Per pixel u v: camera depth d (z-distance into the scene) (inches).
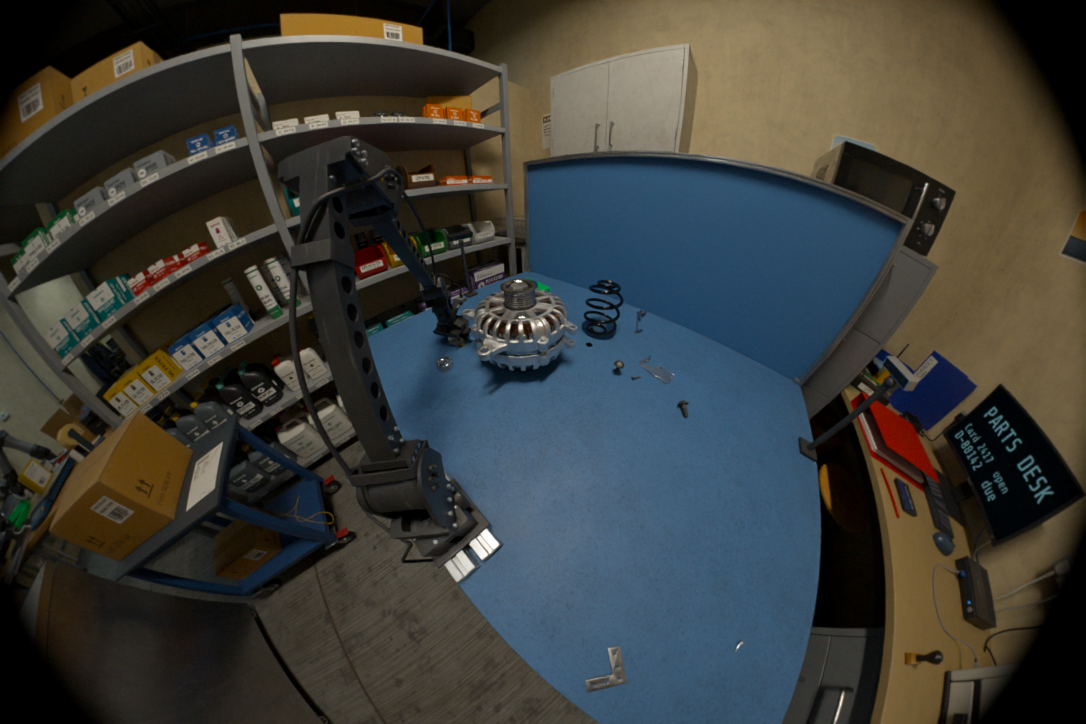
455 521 9.08
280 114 14.45
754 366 23.46
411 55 16.33
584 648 6.04
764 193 14.99
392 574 22.65
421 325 33.30
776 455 13.32
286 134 12.10
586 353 26.87
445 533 8.05
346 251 5.83
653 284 32.59
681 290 29.48
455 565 9.08
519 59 39.57
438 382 23.21
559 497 13.81
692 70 18.14
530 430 18.50
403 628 16.18
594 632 6.73
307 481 26.73
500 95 29.48
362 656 10.88
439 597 21.10
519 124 50.90
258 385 22.42
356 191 6.83
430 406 20.52
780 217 14.89
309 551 17.91
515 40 35.22
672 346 27.66
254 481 23.01
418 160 39.35
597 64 24.79
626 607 7.64
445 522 7.87
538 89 43.90
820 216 11.22
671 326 31.88
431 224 50.81
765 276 19.32
